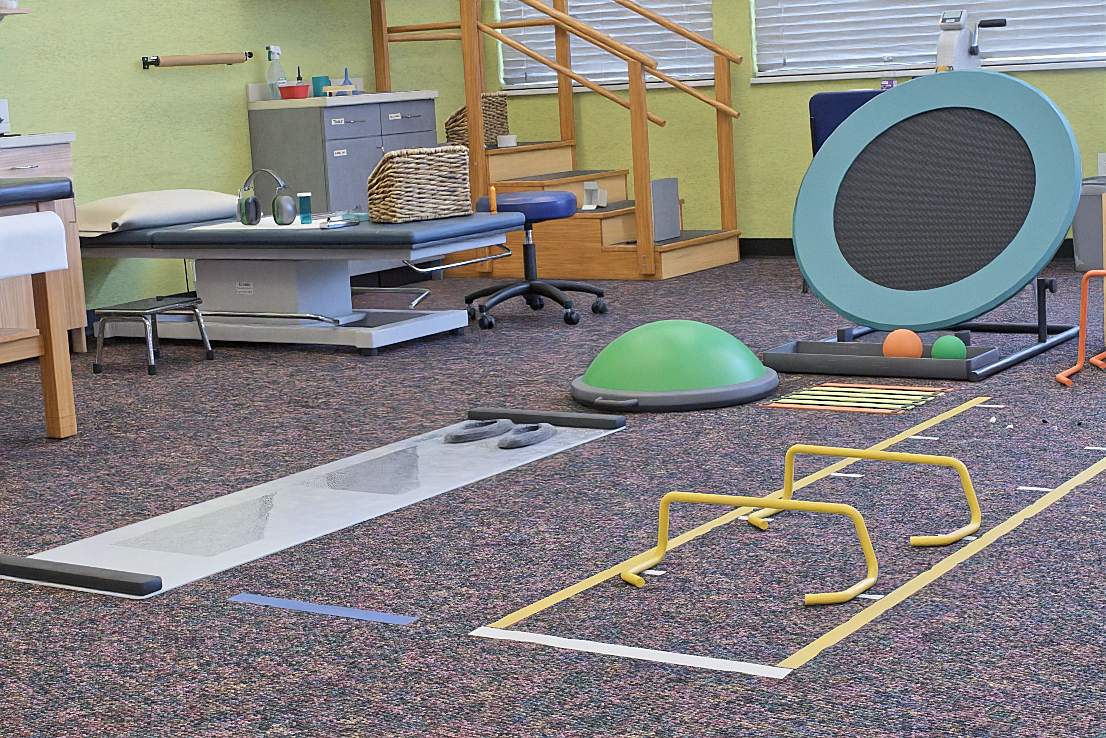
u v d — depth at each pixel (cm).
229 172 867.1
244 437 543.9
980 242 606.8
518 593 365.1
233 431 554.3
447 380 623.6
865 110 650.4
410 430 539.6
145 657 337.6
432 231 669.2
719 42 934.8
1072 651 310.4
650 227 869.2
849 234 633.4
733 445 492.1
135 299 822.2
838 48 905.0
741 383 551.3
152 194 761.4
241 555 405.6
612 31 971.0
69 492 482.3
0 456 536.7
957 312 597.4
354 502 450.1
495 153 919.4
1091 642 314.4
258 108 871.4
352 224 694.9
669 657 320.1
